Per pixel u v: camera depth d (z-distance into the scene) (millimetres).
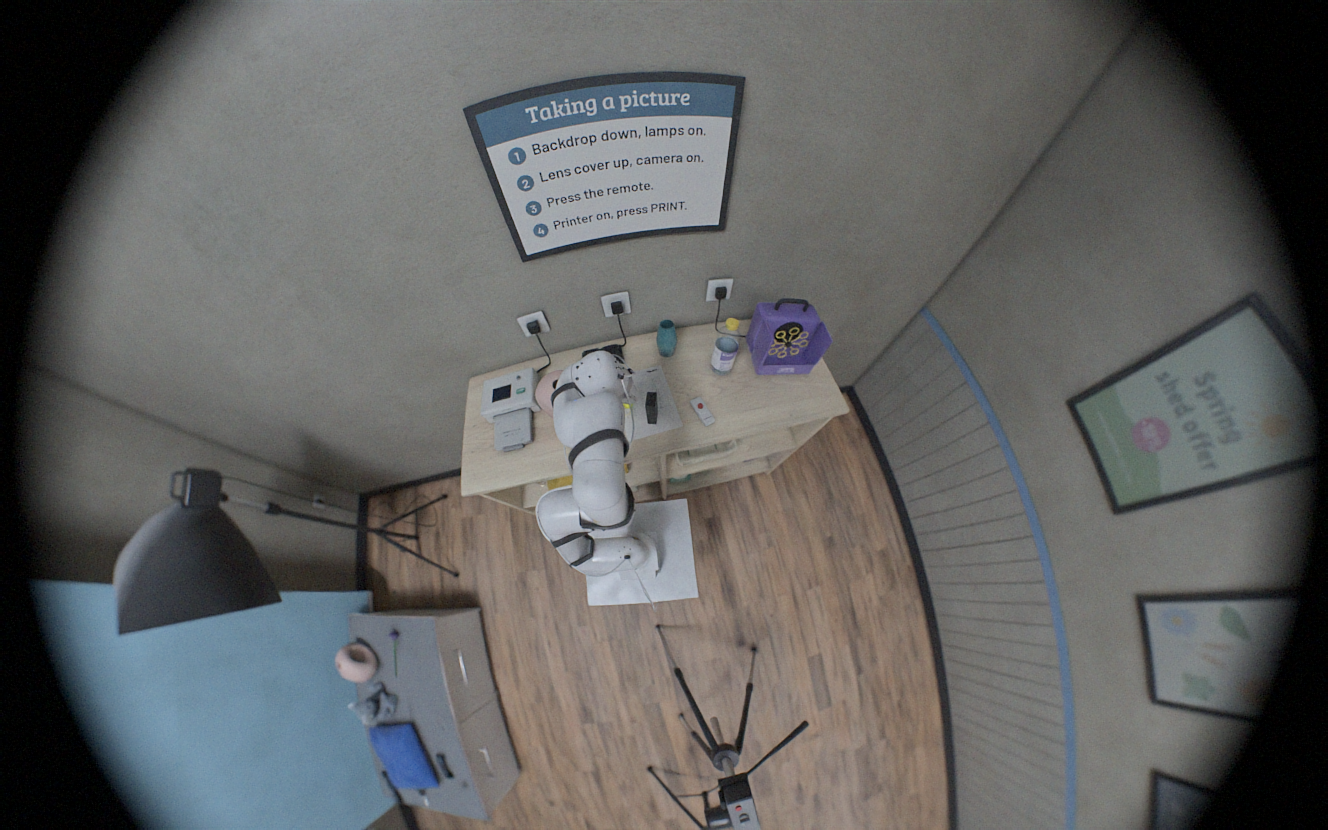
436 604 1317
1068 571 457
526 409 821
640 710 1150
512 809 803
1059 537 515
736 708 1147
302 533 919
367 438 986
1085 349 370
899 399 1397
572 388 471
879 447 1652
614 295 773
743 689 1191
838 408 859
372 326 556
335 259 349
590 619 1348
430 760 627
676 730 1101
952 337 946
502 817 764
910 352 1230
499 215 465
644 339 959
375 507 1527
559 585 1415
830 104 323
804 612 1347
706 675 1231
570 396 475
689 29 202
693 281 800
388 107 176
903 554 1437
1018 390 673
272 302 312
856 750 961
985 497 892
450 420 1105
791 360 915
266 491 731
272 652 414
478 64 184
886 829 641
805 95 312
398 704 723
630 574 753
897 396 1408
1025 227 431
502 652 1243
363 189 270
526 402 788
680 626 1341
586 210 511
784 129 389
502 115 273
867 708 1073
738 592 1407
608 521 410
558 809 841
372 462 1181
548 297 725
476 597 1359
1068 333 417
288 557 783
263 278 256
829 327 1138
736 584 1424
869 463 1681
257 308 292
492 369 918
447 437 1219
